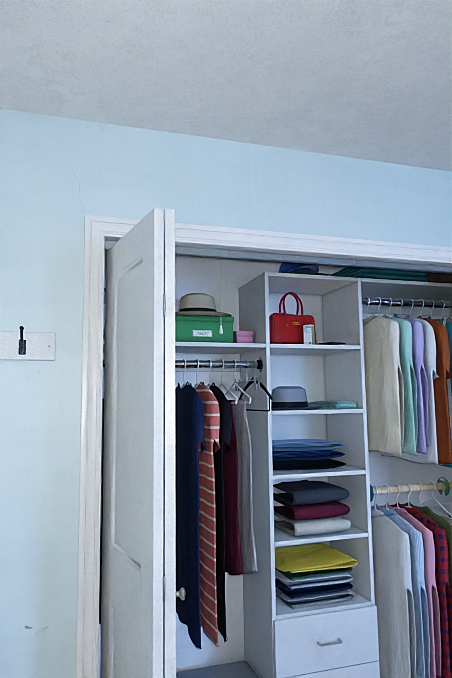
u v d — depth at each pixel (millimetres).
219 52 1499
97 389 1751
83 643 1644
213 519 2075
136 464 1531
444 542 2372
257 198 2019
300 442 2495
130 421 1597
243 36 1434
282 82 1645
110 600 1663
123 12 1340
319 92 1702
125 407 1648
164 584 1352
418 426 2433
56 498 1682
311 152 2114
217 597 2172
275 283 2611
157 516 1368
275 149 2067
